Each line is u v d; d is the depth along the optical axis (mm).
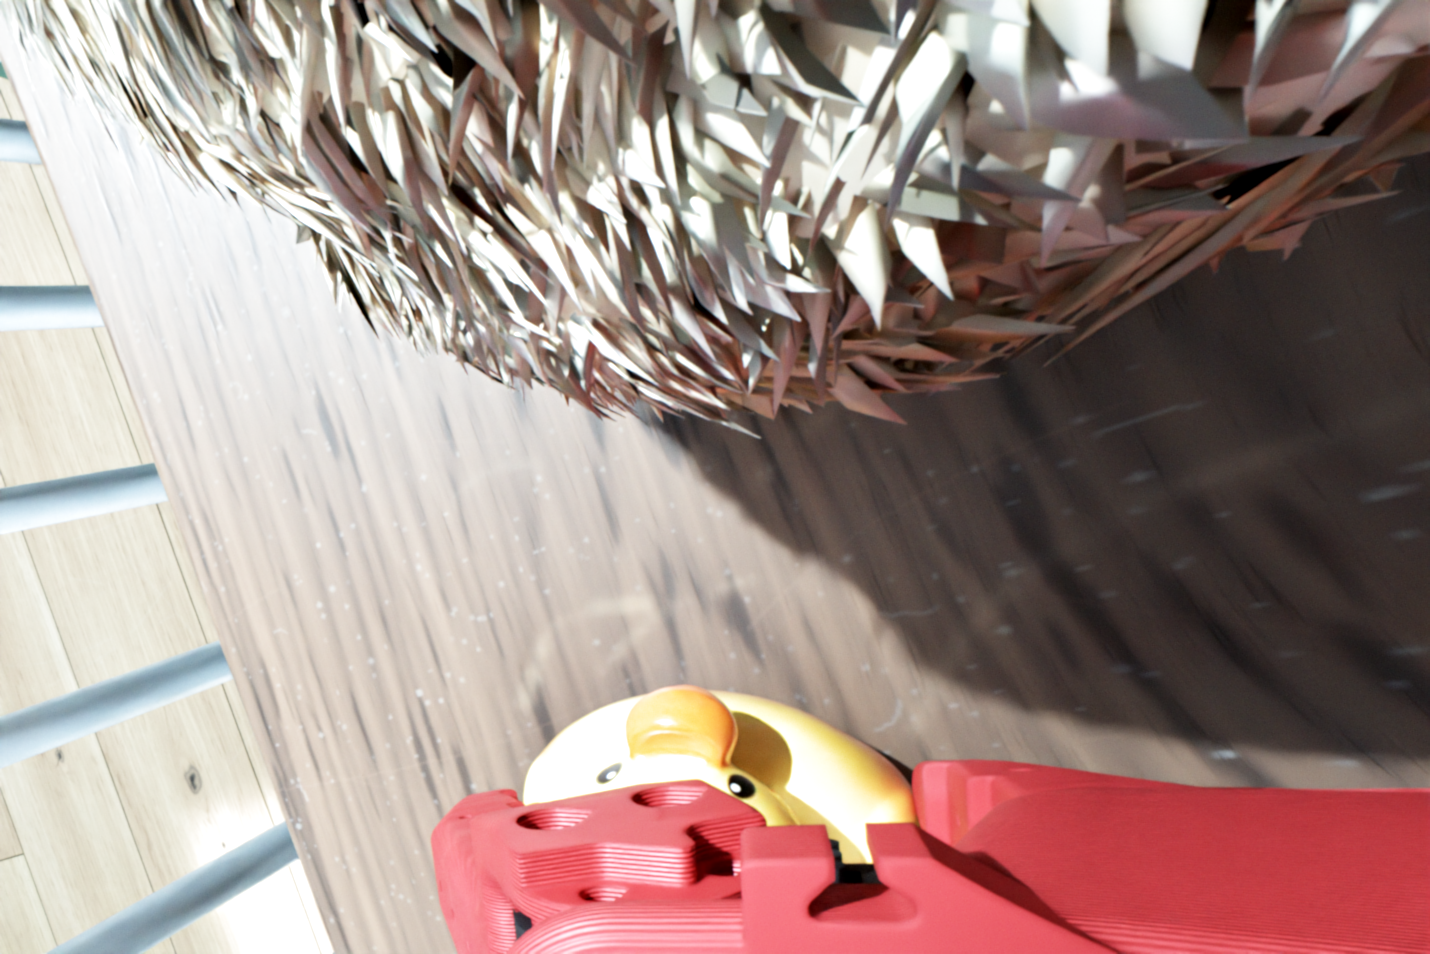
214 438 205
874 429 136
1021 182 55
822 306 61
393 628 190
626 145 57
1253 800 67
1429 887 58
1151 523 126
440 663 186
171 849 1211
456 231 66
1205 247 63
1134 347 125
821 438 139
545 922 71
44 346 1162
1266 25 52
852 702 144
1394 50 55
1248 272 122
